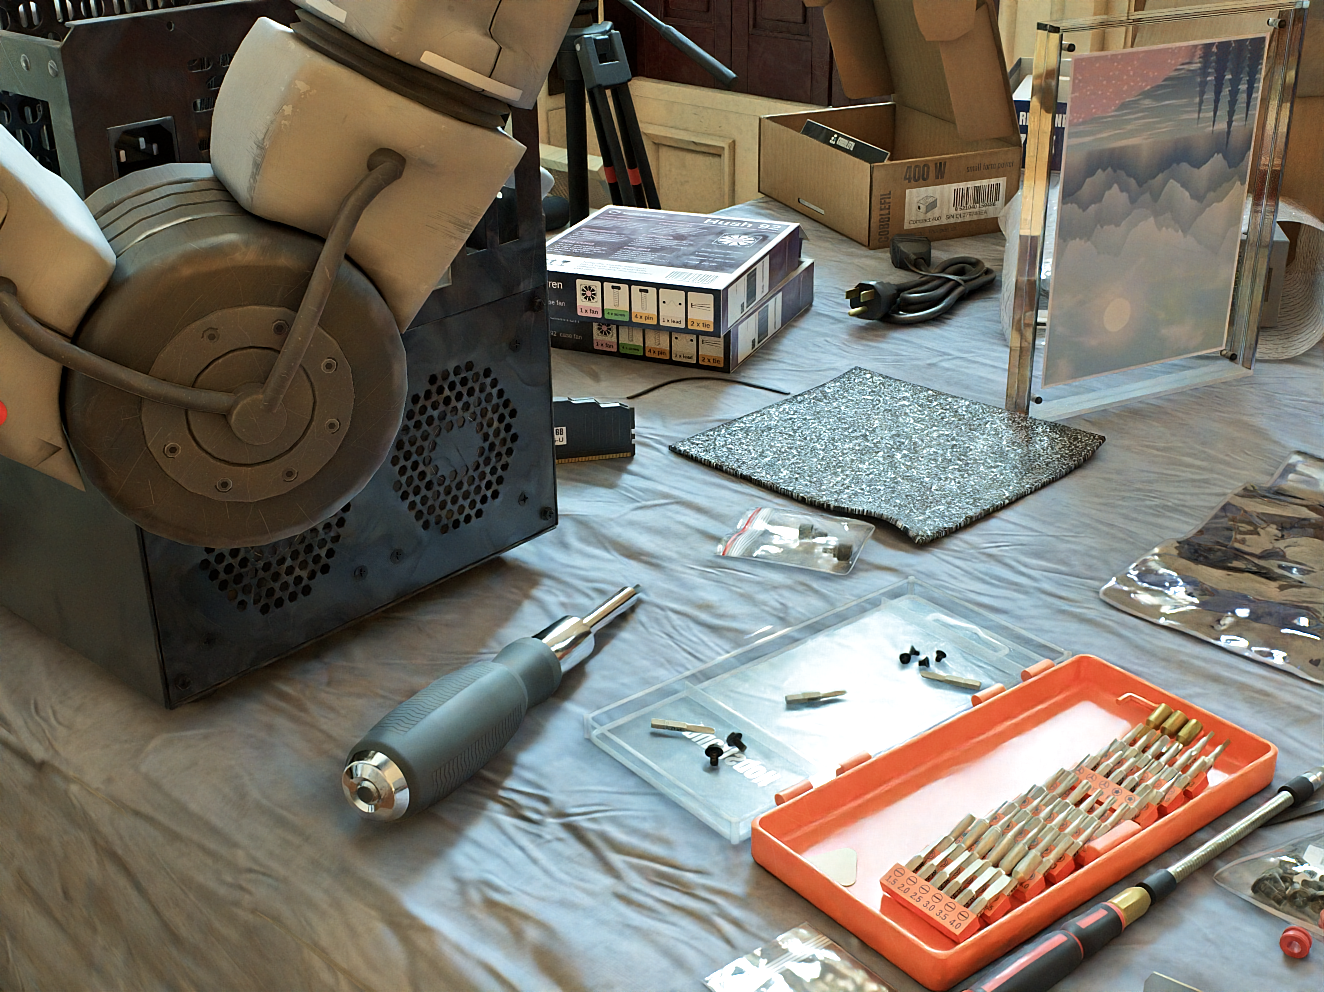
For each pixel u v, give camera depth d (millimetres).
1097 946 559
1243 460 950
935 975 546
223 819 655
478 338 763
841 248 1351
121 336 435
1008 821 612
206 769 677
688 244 1133
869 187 1326
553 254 1115
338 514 728
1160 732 665
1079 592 806
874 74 1512
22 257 423
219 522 472
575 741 692
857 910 569
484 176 476
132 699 726
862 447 964
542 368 801
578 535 870
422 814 646
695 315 1055
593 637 771
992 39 1321
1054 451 951
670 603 801
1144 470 939
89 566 691
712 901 596
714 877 608
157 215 461
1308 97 1210
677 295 1054
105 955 747
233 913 635
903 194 1336
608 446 955
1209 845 608
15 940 827
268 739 696
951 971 546
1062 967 546
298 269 450
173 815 665
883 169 1320
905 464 941
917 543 849
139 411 446
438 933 585
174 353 442
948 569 830
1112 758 649
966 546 853
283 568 712
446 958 577
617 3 2626
